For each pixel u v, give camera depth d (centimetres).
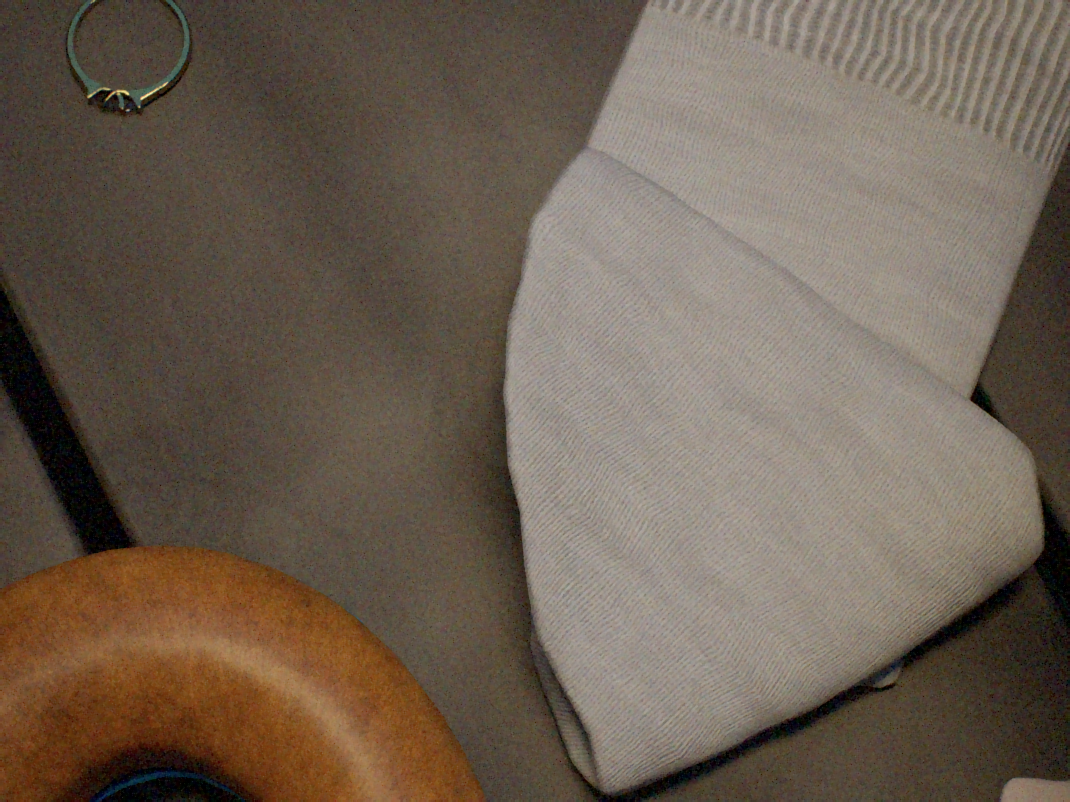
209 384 42.8
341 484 42.5
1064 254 43.6
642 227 41.6
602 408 40.5
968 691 41.9
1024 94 44.0
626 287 41.2
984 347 42.7
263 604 38.5
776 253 43.1
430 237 43.5
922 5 44.2
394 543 42.3
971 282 42.9
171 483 42.4
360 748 37.8
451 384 42.9
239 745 38.2
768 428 41.0
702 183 43.4
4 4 44.3
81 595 38.5
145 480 42.4
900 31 44.1
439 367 42.9
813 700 40.6
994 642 42.1
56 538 42.2
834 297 42.8
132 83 44.0
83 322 43.0
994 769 41.6
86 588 38.5
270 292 43.2
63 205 43.5
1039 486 42.7
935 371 42.6
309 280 43.2
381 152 43.8
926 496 40.7
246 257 43.3
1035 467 41.3
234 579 38.7
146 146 43.7
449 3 44.4
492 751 41.5
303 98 44.0
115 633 38.2
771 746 41.6
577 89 44.1
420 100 44.0
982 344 42.7
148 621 38.2
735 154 43.6
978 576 40.7
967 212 43.4
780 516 40.7
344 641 38.5
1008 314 43.3
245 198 43.6
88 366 42.8
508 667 41.8
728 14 44.2
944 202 43.5
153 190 43.6
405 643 41.9
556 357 40.4
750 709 40.4
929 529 40.6
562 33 44.3
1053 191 43.8
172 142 43.8
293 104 43.9
